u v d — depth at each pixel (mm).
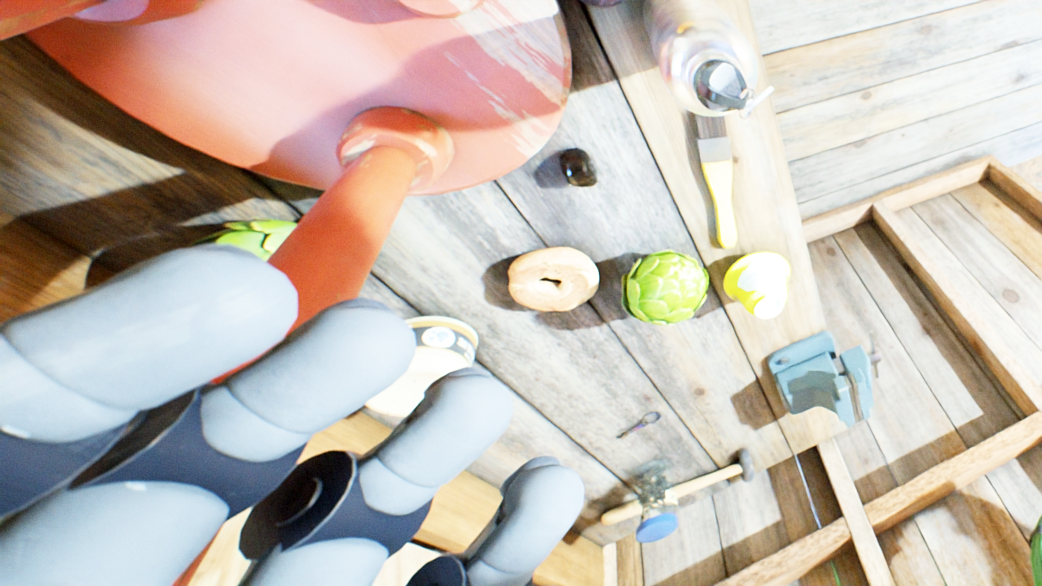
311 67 347
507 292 557
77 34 294
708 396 841
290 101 353
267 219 396
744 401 898
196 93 330
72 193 358
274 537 60
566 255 536
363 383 63
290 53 338
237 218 409
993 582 984
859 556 972
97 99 335
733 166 582
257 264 52
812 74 1474
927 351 1423
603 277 600
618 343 678
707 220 614
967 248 1743
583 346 653
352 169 330
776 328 806
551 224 530
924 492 1047
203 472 54
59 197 356
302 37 336
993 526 1060
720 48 328
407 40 360
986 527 1060
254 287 50
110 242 384
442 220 479
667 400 801
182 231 398
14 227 349
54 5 232
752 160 588
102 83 310
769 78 1424
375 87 369
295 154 373
